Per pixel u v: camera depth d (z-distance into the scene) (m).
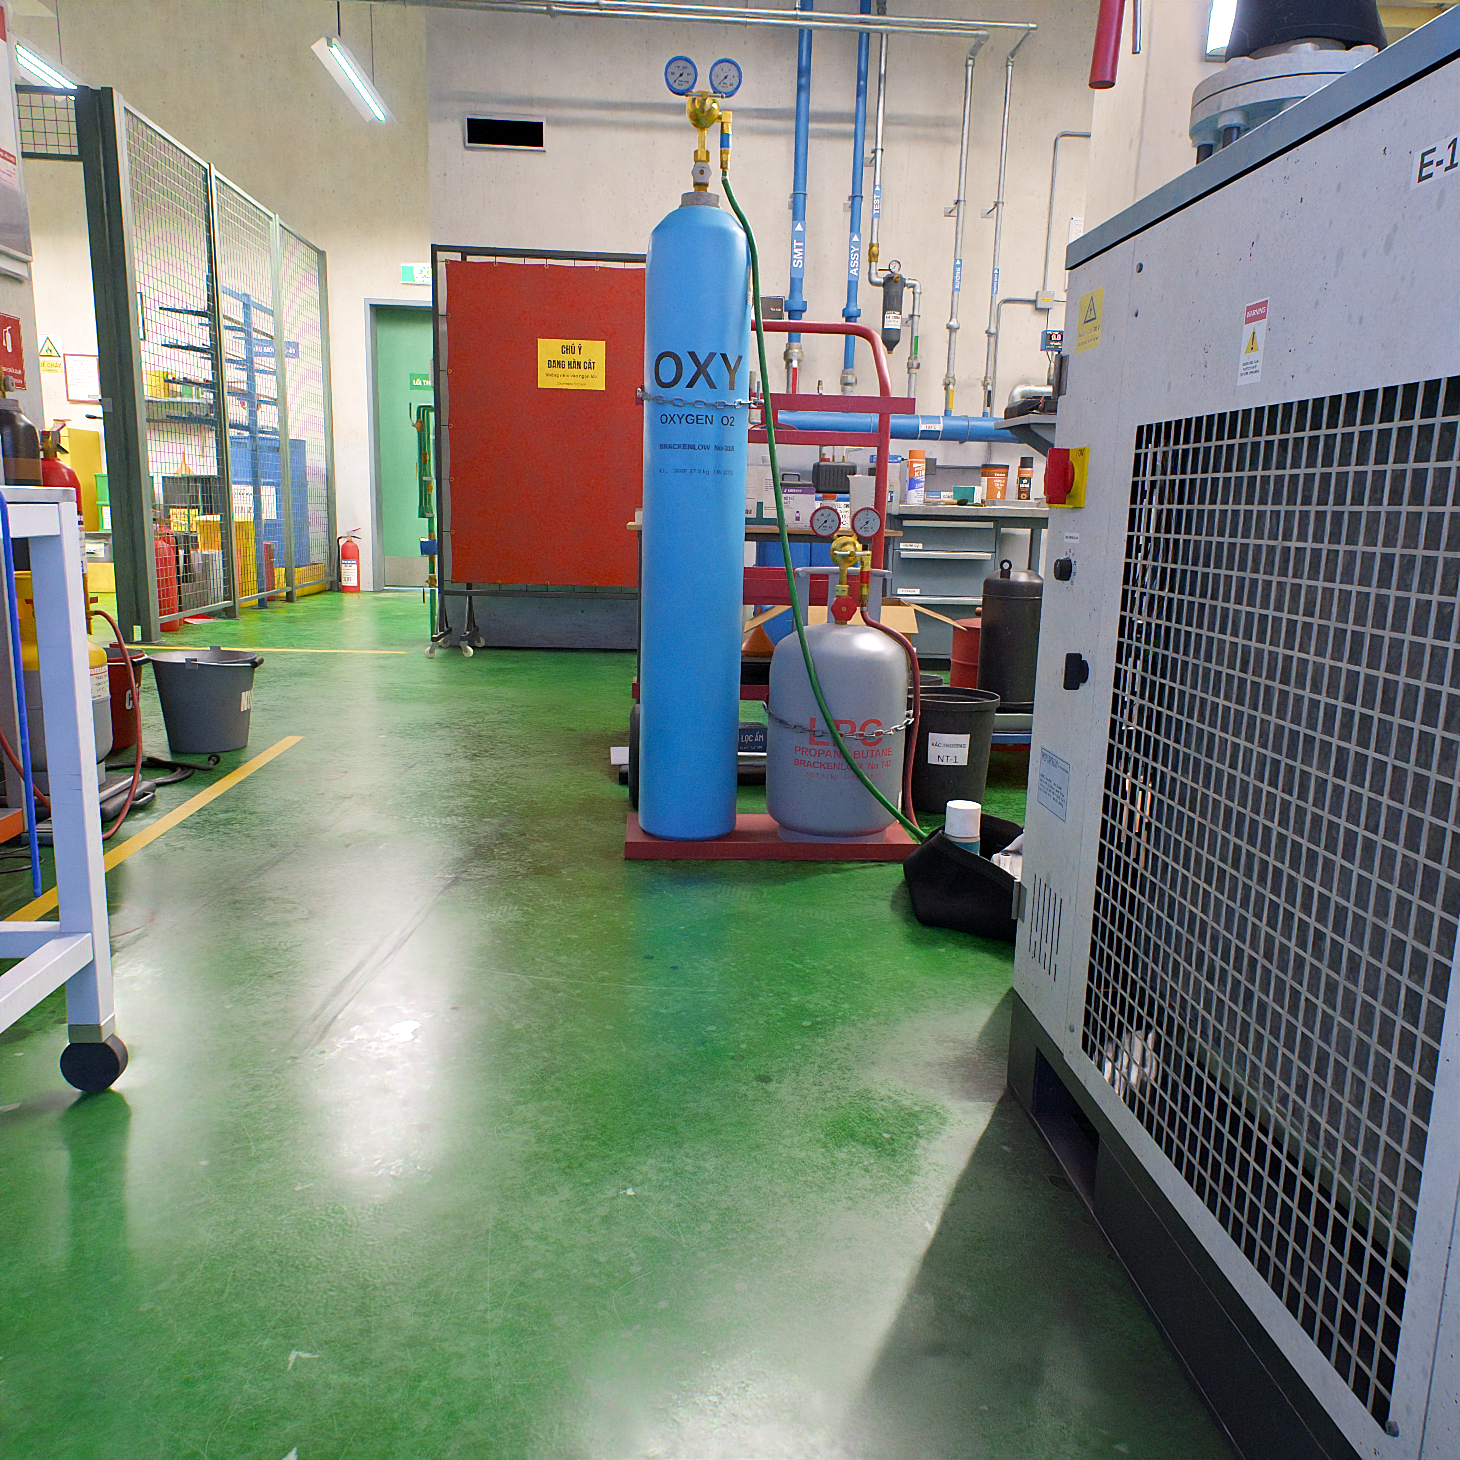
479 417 5.352
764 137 5.479
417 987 1.776
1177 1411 0.984
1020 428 3.757
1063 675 1.336
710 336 2.346
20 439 2.932
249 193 8.364
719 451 2.398
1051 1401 0.990
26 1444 0.921
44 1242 1.162
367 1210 1.224
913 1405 0.980
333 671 4.871
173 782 2.960
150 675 4.634
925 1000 1.779
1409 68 0.741
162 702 3.290
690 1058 1.573
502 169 5.432
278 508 8.198
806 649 2.415
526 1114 1.420
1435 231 0.717
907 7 5.416
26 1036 1.590
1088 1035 1.288
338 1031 1.625
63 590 1.325
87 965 1.407
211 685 3.257
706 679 2.480
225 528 6.595
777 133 5.479
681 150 5.466
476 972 1.837
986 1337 1.063
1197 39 3.219
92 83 8.174
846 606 2.503
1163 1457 0.936
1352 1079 0.914
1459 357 0.693
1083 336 1.291
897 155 5.531
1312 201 0.850
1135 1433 0.959
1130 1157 1.140
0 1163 1.295
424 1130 1.379
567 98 5.394
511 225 5.480
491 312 5.271
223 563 6.746
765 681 3.538
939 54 5.461
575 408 5.370
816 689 2.410
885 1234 1.207
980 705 2.798
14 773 2.425
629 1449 0.927
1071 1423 0.967
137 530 5.484
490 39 5.329
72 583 1.336
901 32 5.009
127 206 5.280
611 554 5.504
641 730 2.569
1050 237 5.628
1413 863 0.845
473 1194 1.256
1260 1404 0.901
